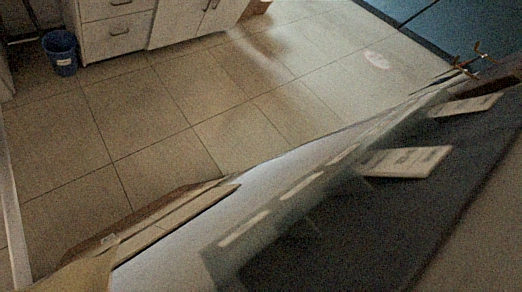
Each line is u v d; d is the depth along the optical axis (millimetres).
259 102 1618
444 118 273
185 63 1750
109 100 1461
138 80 1589
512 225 103
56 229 1021
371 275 113
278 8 2425
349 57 2077
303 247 170
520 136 164
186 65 1738
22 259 942
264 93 1678
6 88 1286
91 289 140
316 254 154
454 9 2079
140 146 1306
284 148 1423
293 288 134
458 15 2070
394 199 166
